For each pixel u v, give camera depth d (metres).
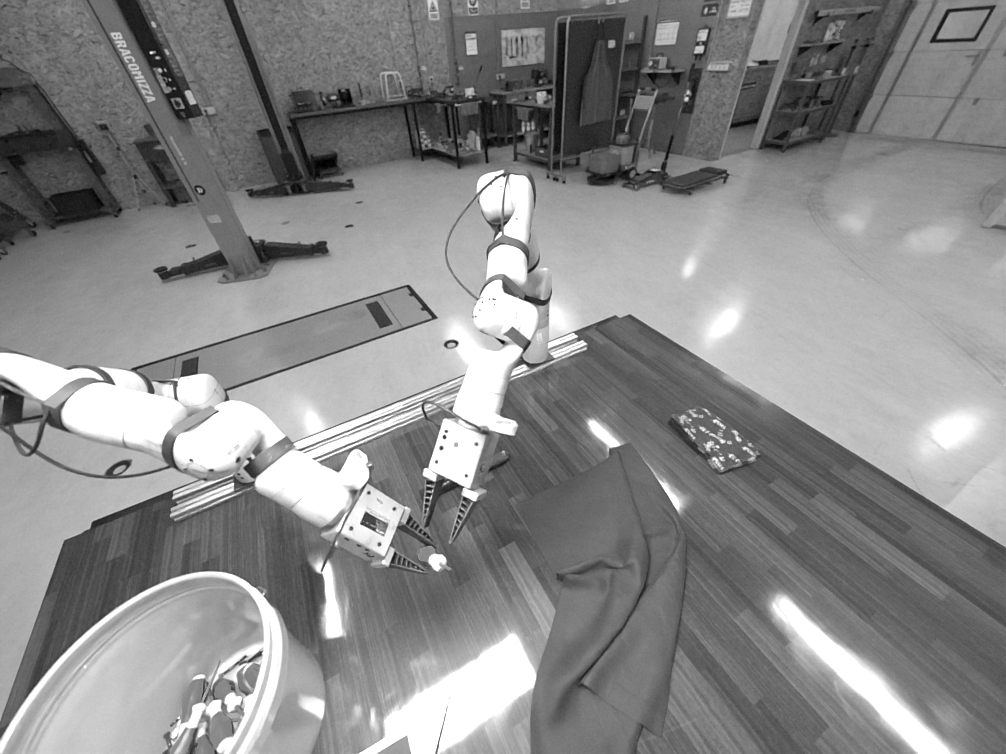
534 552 0.865
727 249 3.553
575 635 0.737
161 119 2.920
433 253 3.911
